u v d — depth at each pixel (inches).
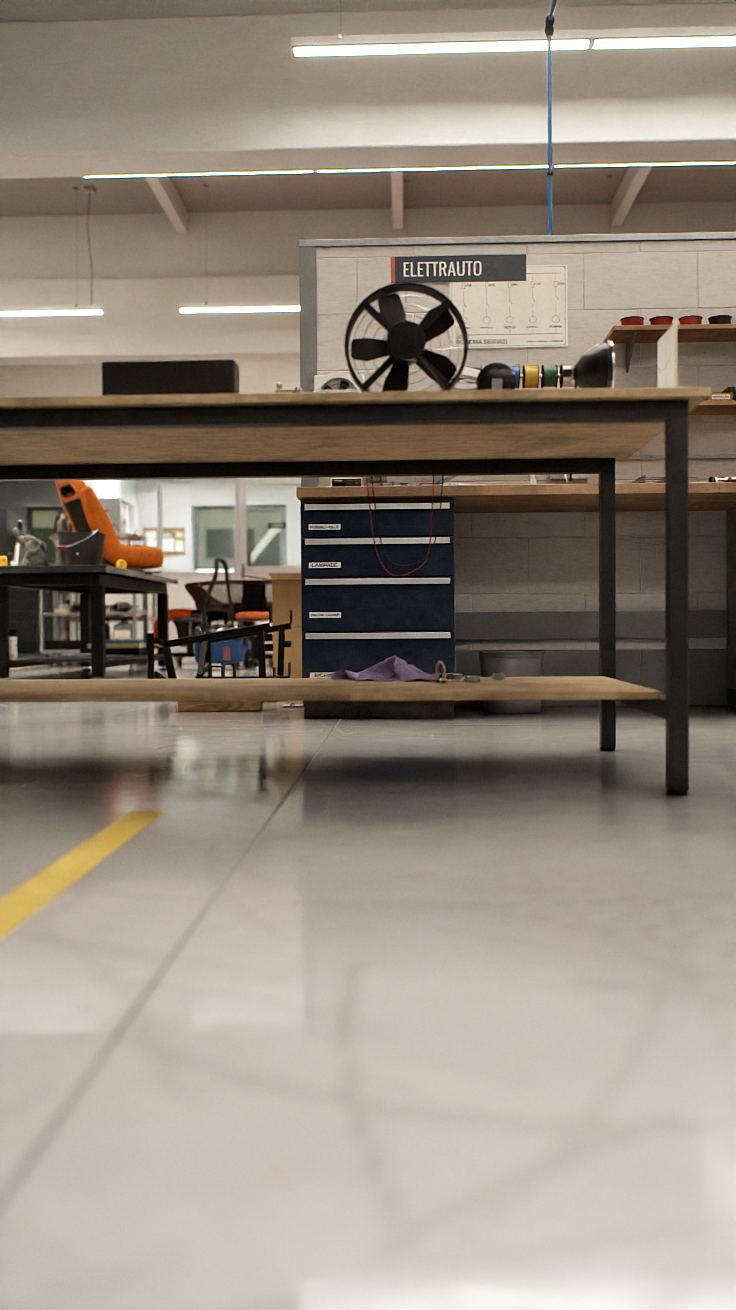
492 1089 34.70
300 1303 23.78
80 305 401.50
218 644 354.56
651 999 42.88
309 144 241.77
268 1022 40.71
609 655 125.73
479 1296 23.98
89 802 91.96
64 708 197.91
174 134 242.79
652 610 194.13
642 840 74.24
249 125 242.16
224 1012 41.80
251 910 56.76
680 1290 24.12
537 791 96.25
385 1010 41.90
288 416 93.82
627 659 194.49
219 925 53.96
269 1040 38.94
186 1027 40.26
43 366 621.62
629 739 138.52
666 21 238.40
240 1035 39.44
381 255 194.49
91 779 105.79
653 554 193.90
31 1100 34.10
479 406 93.21
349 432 107.48
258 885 62.21
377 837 76.00
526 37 217.37
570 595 194.57
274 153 244.14
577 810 86.34
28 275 430.15
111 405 93.44
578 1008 41.95
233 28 241.82
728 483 166.35
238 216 426.68
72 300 426.18
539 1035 39.23
